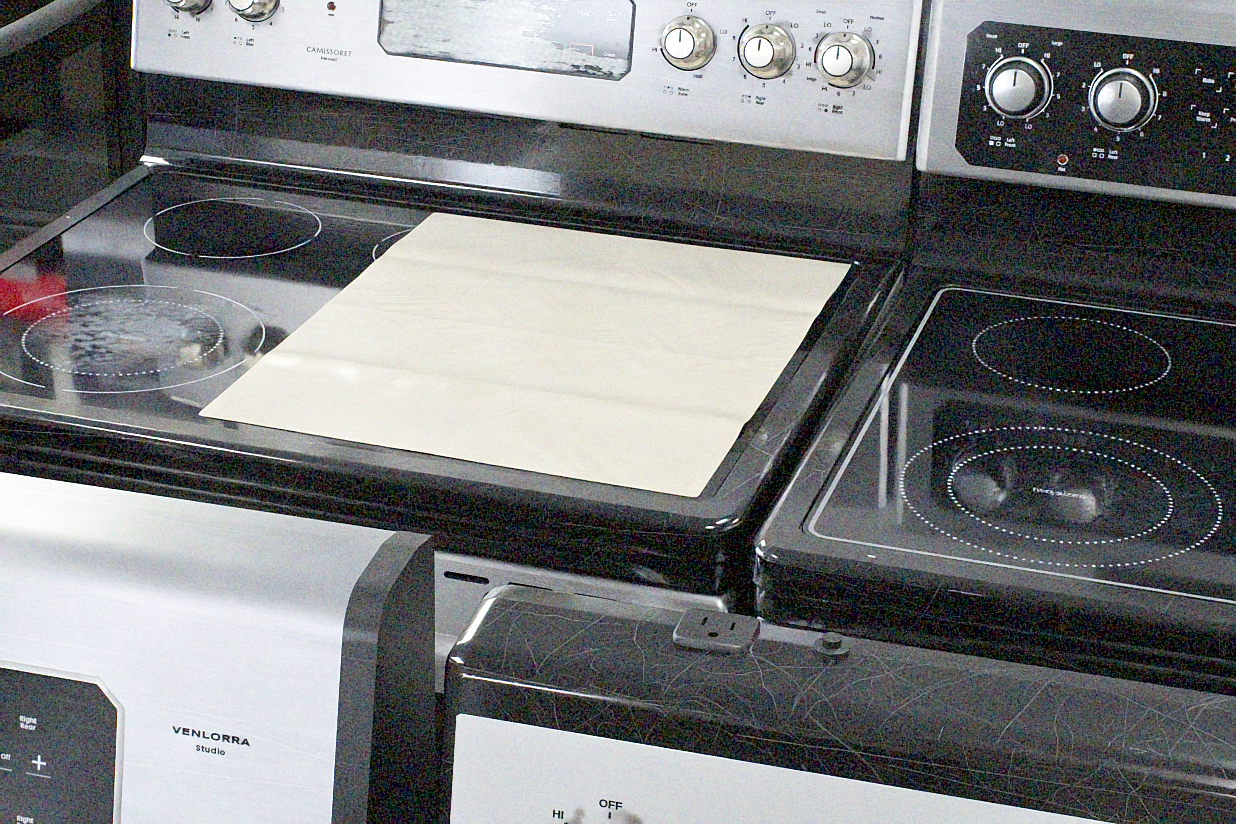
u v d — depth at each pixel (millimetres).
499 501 1846
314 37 2386
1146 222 2208
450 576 1896
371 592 1092
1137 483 1883
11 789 1144
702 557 1813
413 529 1882
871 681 1068
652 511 1819
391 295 2189
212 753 1116
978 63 2182
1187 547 1789
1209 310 2199
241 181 2455
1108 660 1721
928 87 2202
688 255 2296
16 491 1165
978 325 2161
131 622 1114
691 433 1940
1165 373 2075
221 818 1121
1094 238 2226
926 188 2257
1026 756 1031
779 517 1813
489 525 1856
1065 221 2229
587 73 2313
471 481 1856
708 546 1809
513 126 2382
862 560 1756
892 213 2302
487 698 1087
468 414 1965
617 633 1100
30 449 1956
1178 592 1727
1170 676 1712
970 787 1039
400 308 2162
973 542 1788
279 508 1912
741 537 1821
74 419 1940
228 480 1911
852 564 1753
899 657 1086
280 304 2167
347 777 1100
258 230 2331
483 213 2388
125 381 2010
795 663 1080
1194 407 2013
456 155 2413
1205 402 2023
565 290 2204
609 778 1080
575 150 2375
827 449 1921
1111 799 1024
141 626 1113
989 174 2201
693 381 2035
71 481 1961
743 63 2263
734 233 2341
